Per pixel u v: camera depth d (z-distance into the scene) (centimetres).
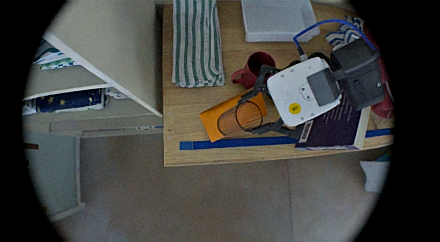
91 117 62.1
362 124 27.5
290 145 49.9
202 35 54.5
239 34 55.7
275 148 49.8
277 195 123.2
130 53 36.8
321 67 24.4
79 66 33.0
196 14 55.8
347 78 21.7
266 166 126.6
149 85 49.3
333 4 57.6
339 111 35.0
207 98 52.3
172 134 50.7
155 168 127.0
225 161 49.4
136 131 123.7
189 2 54.6
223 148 49.9
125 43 34.2
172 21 56.7
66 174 107.6
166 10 57.5
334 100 18.3
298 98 27.2
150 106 49.3
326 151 49.5
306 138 44.8
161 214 121.7
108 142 130.2
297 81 26.7
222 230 119.7
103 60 26.1
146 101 46.2
